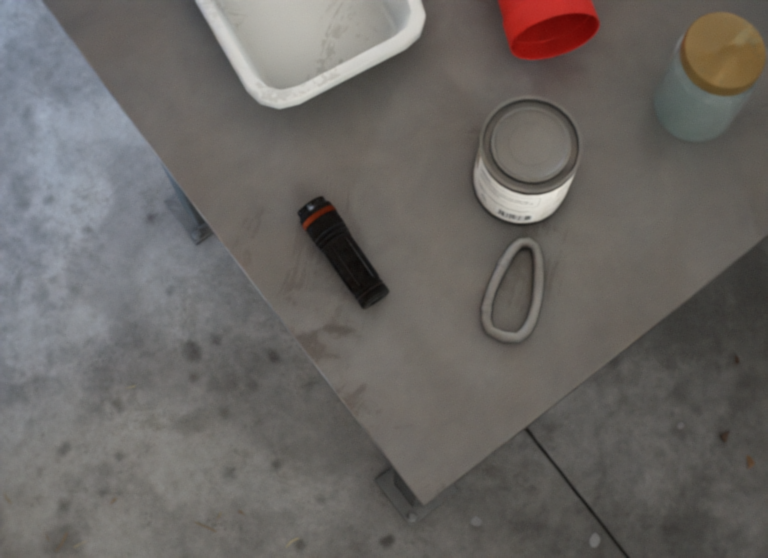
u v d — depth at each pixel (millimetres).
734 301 2038
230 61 1178
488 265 1179
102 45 1227
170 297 2030
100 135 2093
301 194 1193
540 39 1229
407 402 1149
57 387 1994
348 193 1194
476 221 1189
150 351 2009
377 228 1186
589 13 1158
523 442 1982
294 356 2010
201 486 1961
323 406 1992
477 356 1159
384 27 1231
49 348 2008
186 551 1937
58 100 2107
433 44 1230
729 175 1202
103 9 1236
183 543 1940
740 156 1207
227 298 2030
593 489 1966
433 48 1229
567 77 1224
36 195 2068
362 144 1205
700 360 2015
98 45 1227
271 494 1959
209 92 1216
